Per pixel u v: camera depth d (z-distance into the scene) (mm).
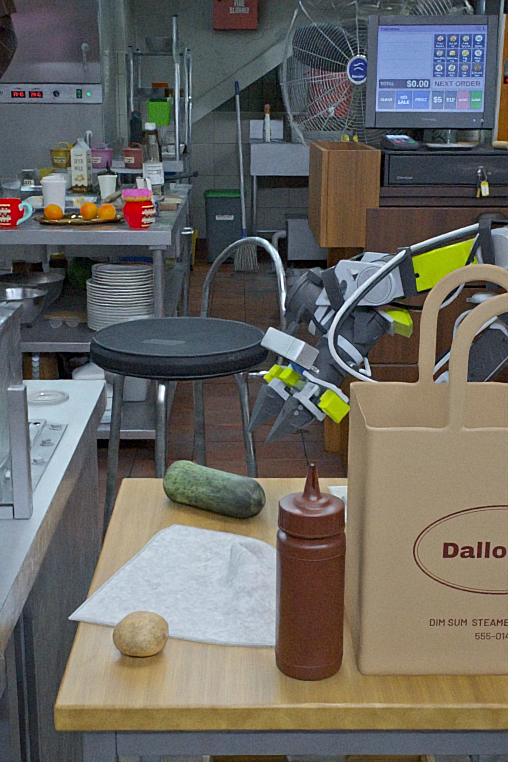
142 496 1390
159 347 2037
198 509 1348
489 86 3240
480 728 929
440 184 3117
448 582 943
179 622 1057
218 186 8636
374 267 1224
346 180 3099
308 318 1300
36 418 1415
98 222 3634
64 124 6212
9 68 6126
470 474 916
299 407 1233
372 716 924
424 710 923
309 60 3949
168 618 1064
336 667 962
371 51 3268
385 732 956
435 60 3253
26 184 4668
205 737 955
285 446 3950
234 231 8039
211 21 7589
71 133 6226
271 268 7928
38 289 3868
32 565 1029
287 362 5177
